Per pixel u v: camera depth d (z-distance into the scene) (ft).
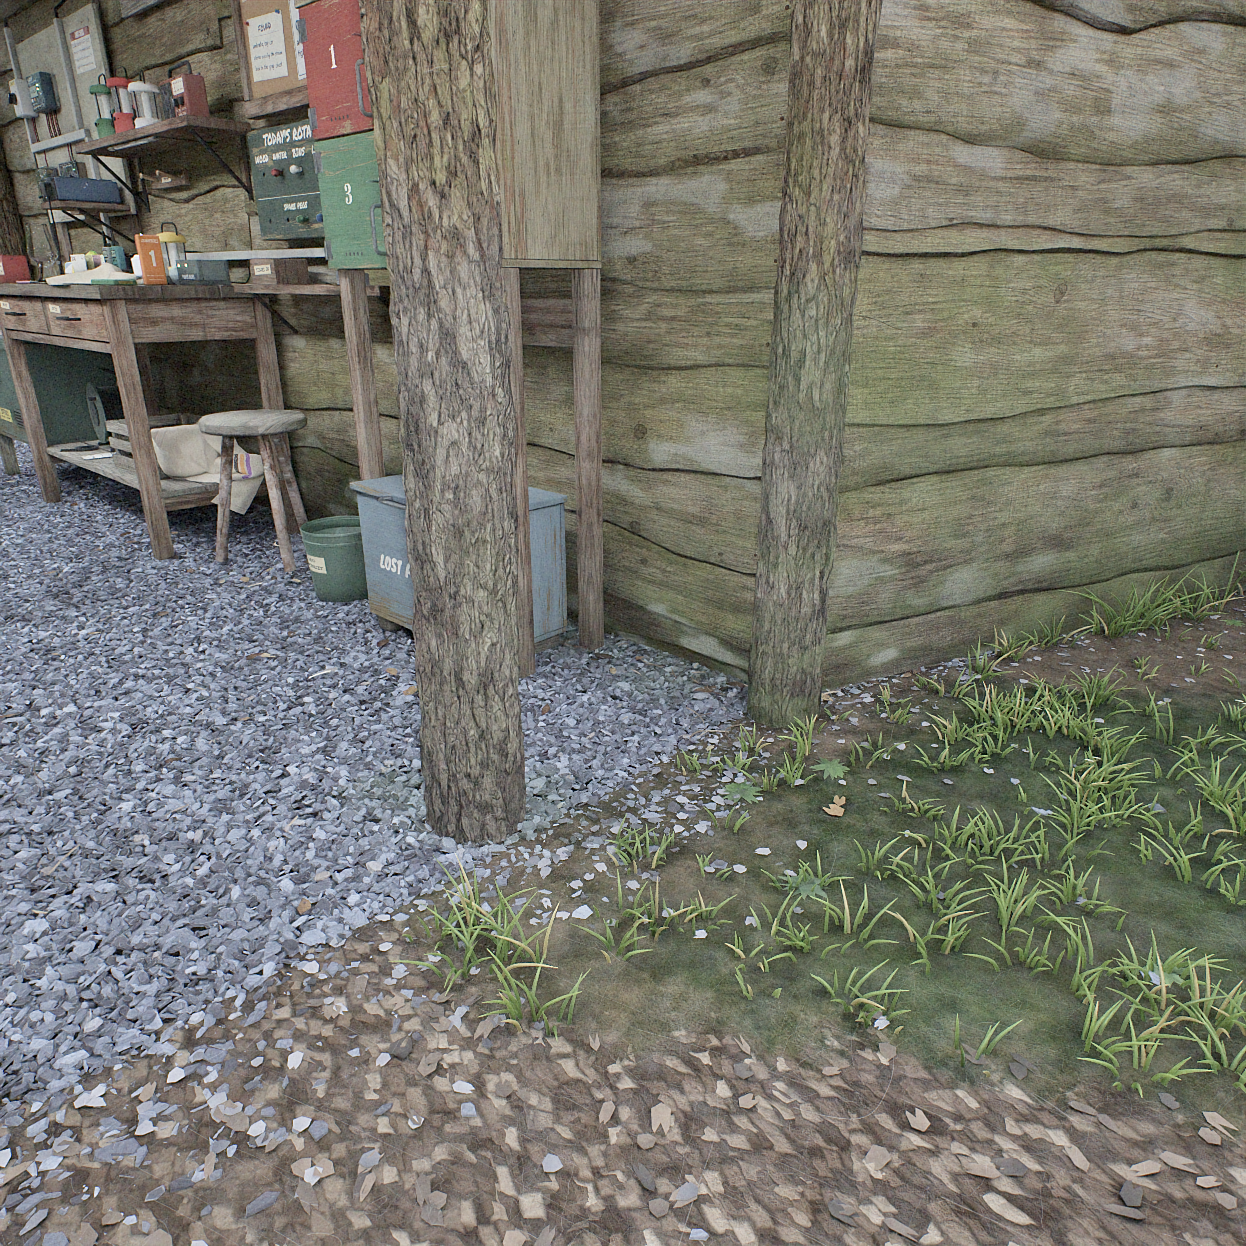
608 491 6.874
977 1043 3.422
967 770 5.315
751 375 5.722
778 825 4.784
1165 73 5.941
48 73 11.674
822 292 4.902
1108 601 7.540
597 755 5.531
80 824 4.823
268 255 9.214
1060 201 5.876
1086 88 5.679
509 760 4.590
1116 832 4.722
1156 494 7.369
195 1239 2.743
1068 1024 3.510
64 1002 3.635
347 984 3.708
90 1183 2.913
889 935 3.979
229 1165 2.965
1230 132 6.358
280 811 4.942
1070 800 4.842
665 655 6.946
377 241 6.233
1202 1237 2.749
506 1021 3.354
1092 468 6.928
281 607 8.058
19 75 12.464
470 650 4.241
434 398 3.871
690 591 6.545
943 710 6.052
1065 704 6.131
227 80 9.096
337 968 3.792
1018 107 5.481
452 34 3.401
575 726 5.865
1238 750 5.547
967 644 6.901
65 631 7.479
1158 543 7.567
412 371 3.862
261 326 9.513
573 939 3.951
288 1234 2.753
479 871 4.406
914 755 5.483
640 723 5.946
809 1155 2.988
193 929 4.154
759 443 5.784
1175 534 7.636
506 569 4.239
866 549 6.126
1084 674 6.441
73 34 10.969
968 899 4.212
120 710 6.124
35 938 4.027
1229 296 6.970
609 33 5.770
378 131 3.634
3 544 9.966
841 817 4.857
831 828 4.760
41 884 4.363
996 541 6.680
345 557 7.952
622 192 6.047
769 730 5.798
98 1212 2.824
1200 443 7.405
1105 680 6.160
